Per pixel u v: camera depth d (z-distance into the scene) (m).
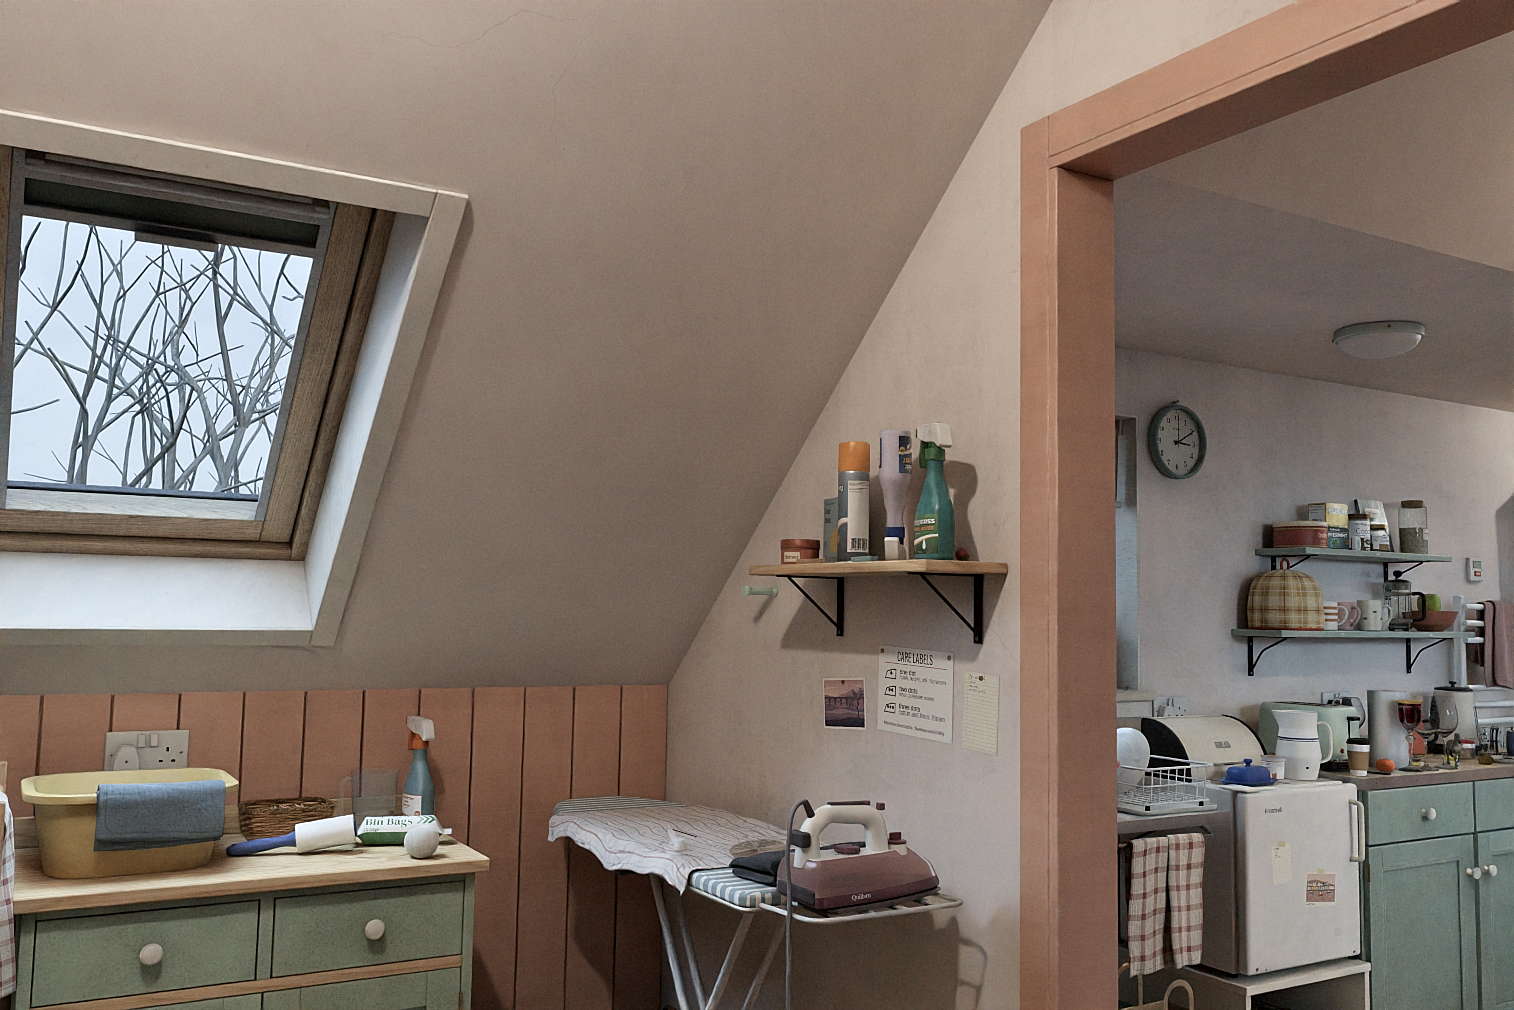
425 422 2.274
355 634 2.618
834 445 2.552
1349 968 3.610
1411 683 4.654
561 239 2.090
